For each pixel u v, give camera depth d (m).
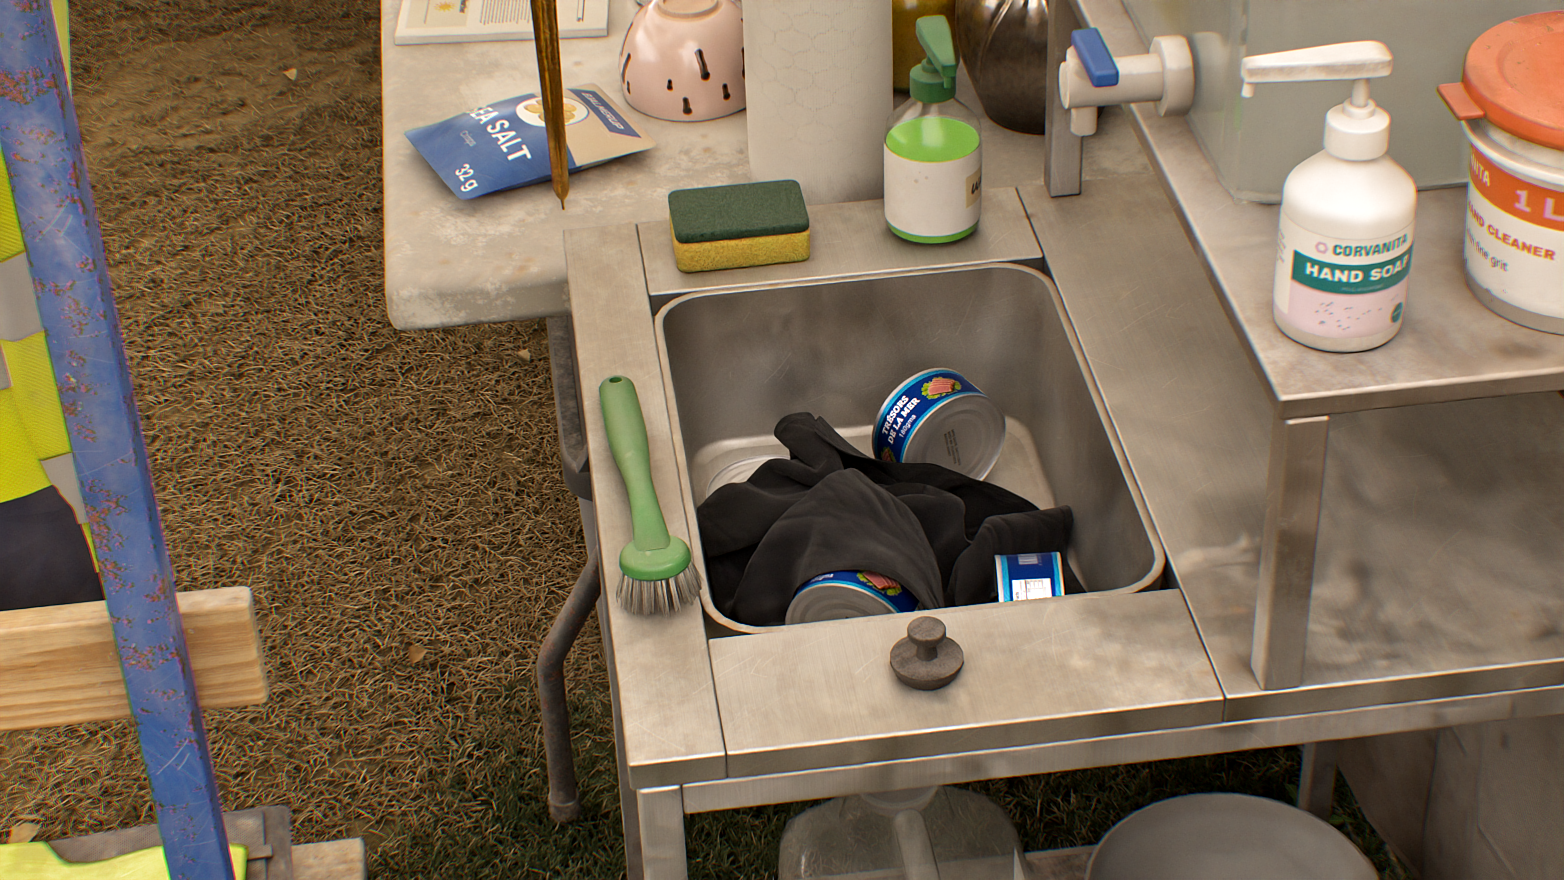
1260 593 1.448
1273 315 1.408
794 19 1.899
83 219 1.184
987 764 1.476
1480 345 1.387
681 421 1.846
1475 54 1.378
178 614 1.343
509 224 2.034
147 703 1.346
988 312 1.867
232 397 3.185
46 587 1.420
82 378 1.231
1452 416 1.681
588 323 1.804
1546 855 2.015
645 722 1.466
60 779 2.624
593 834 2.540
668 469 1.661
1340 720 1.492
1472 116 1.345
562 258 1.990
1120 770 2.598
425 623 2.809
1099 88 1.553
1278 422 1.378
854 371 1.877
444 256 1.998
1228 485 1.628
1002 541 1.730
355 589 2.858
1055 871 2.289
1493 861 2.120
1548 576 1.545
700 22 2.137
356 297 3.346
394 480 3.024
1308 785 2.299
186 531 2.955
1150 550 1.589
